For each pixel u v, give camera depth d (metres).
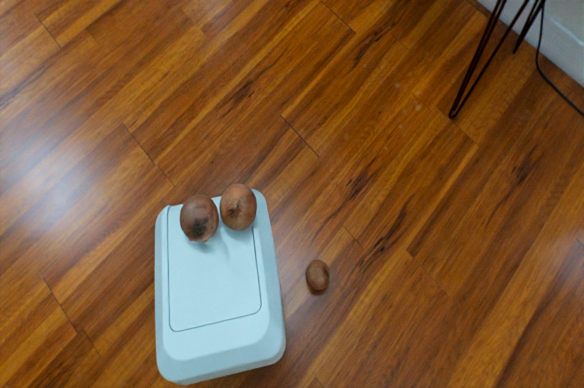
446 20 1.506
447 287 1.179
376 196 1.270
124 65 1.420
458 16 1.513
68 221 1.229
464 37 1.481
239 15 1.500
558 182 1.295
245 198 0.717
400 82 1.413
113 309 1.145
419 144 1.333
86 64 1.418
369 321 1.145
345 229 1.233
